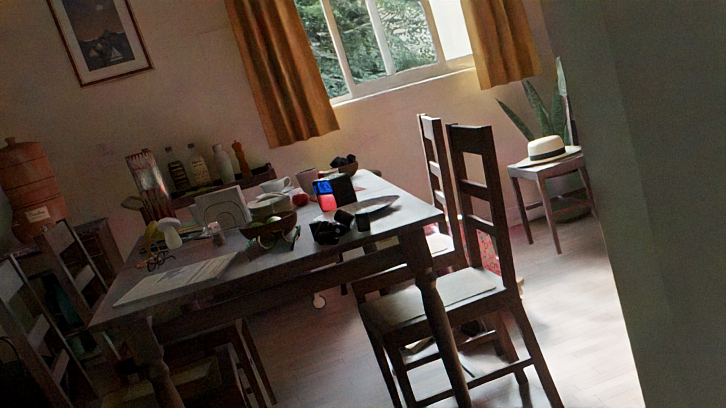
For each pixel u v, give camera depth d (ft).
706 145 3.076
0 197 14.707
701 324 3.248
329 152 16.628
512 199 18.232
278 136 16.017
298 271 7.431
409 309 8.867
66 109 14.773
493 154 8.430
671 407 3.512
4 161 13.395
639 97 2.938
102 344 9.635
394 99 16.842
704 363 3.295
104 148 15.115
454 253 10.901
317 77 16.015
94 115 14.962
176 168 15.148
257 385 10.302
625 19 2.852
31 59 14.387
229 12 15.168
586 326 11.726
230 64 15.596
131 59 14.944
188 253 8.962
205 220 9.723
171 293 7.259
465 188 9.408
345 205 8.904
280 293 7.619
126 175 15.390
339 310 15.371
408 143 17.149
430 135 10.932
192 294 7.090
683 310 3.204
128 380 9.828
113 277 14.475
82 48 14.614
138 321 7.165
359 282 10.567
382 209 8.376
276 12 15.316
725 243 3.202
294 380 12.451
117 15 14.694
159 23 14.998
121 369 9.769
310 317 15.394
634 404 9.215
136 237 15.700
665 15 2.901
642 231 3.153
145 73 15.108
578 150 15.445
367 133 16.808
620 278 3.533
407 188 17.358
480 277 9.361
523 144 18.033
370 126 16.797
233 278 7.213
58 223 10.013
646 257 3.204
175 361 14.832
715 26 2.978
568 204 17.352
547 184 17.249
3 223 14.820
